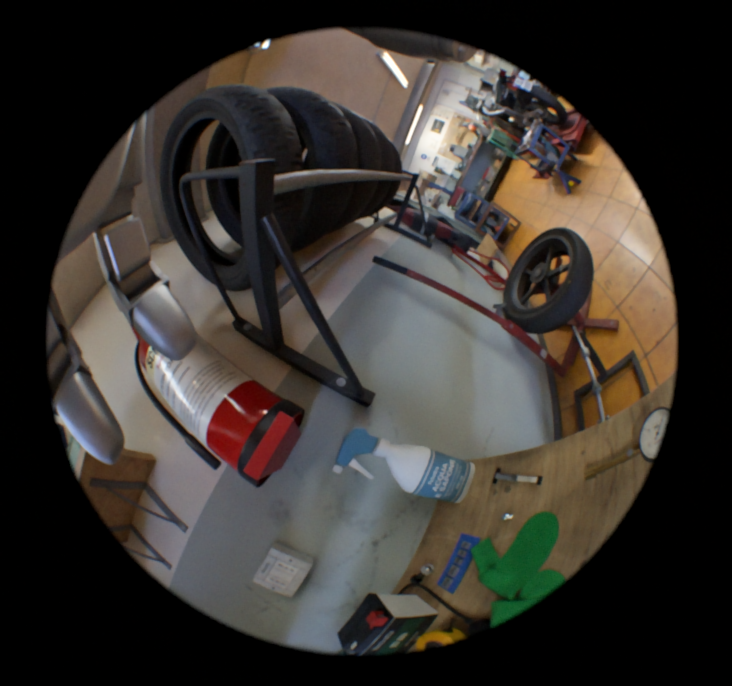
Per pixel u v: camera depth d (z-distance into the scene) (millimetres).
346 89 727
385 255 822
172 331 51
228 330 429
